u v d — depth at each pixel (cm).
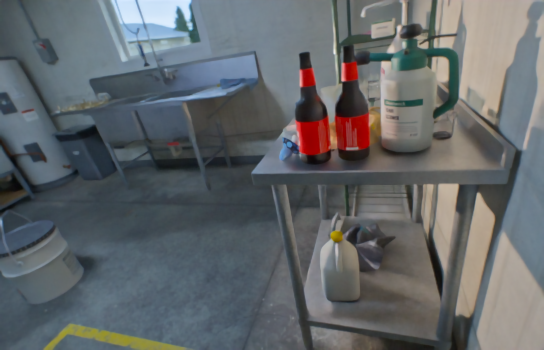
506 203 63.4
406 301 107.7
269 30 242.8
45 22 300.4
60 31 300.6
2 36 324.8
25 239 166.0
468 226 71.1
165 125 246.5
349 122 68.3
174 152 297.3
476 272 82.3
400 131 70.5
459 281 80.1
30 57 328.4
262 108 279.5
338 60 136.9
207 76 273.8
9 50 331.9
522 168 56.6
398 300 108.7
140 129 258.6
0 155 295.7
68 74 325.2
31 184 348.2
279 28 239.9
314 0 222.9
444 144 73.7
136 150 353.1
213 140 313.9
